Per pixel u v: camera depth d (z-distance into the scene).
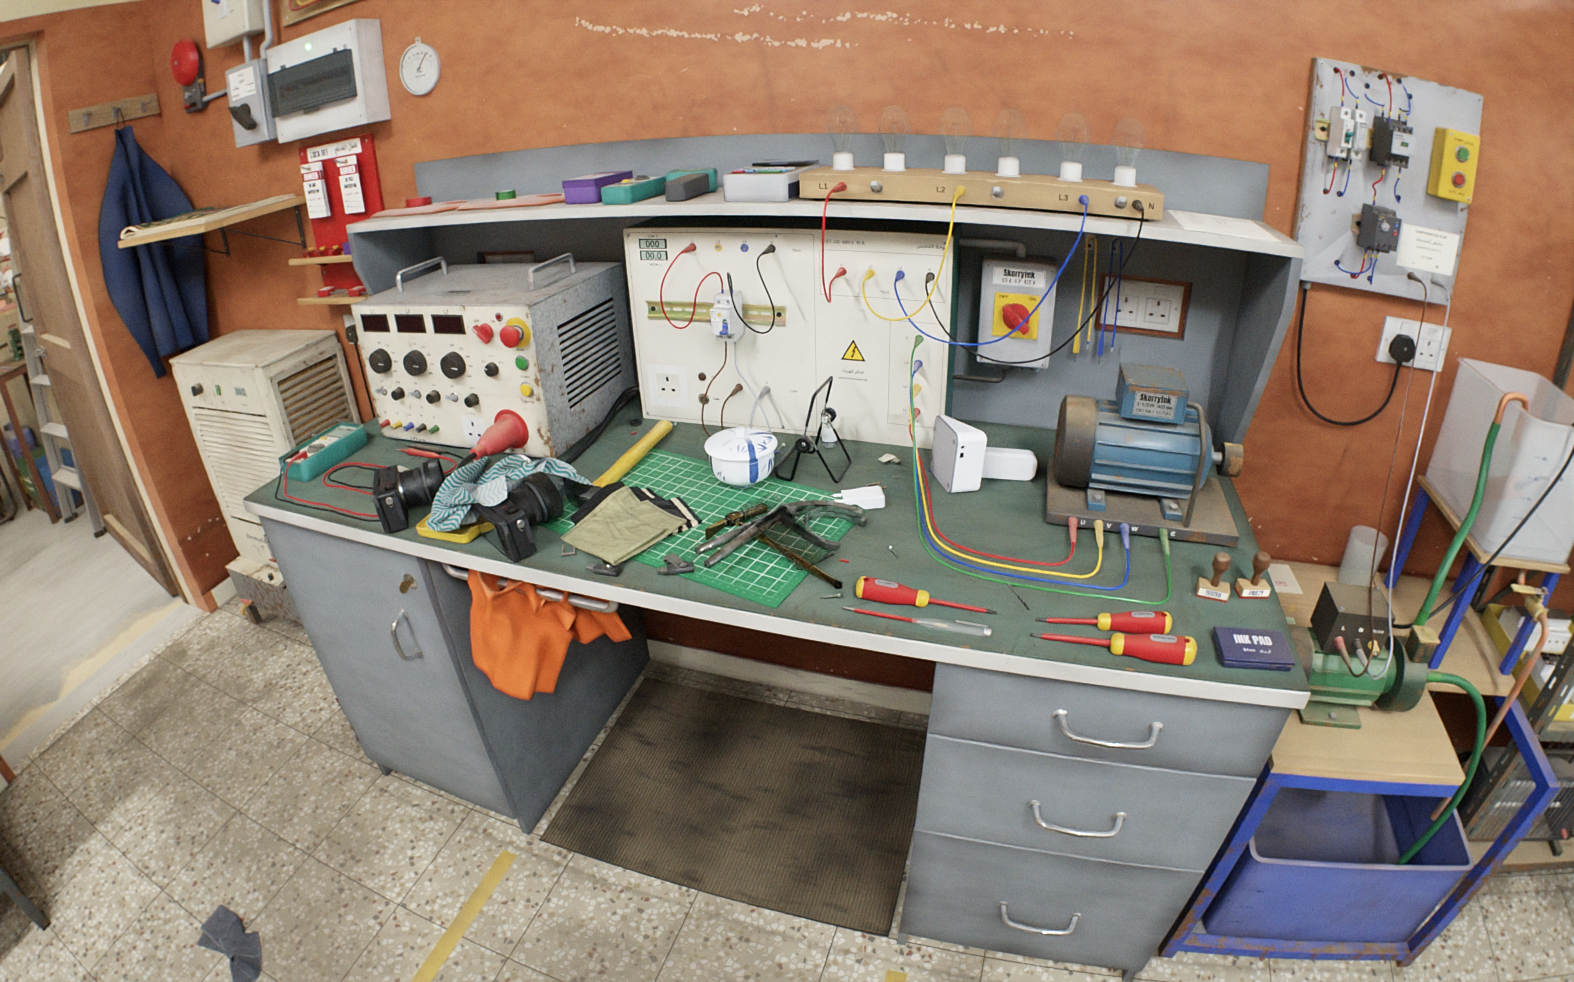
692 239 1.303
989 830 1.052
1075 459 1.068
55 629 2.125
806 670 1.938
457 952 1.285
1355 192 1.016
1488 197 0.942
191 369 1.809
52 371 2.345
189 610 2.280
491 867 1.478
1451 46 0.856
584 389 1.461
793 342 1.338
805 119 1.306
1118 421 1.059
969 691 0.936
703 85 1.329
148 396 1.958
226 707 1.866
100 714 1.774
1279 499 1.338
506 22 1.372
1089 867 1.030
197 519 2.195
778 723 1.870
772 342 1.350
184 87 1.672
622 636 1.226
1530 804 0.824
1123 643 0.832
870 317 1.271
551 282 1.346
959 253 1.296
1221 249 1.156
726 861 1.505
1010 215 1.038
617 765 1.750
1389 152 0.903
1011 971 1.242
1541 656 1.010
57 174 1.528
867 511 1.165
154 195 1.806
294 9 1.437
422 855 1.492
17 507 2.910
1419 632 0.902
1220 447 1.064
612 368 1.497
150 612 2.258
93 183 1.622
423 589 1.210
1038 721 0.925
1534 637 1.102
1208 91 1.061
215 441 1.916
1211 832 0.926
